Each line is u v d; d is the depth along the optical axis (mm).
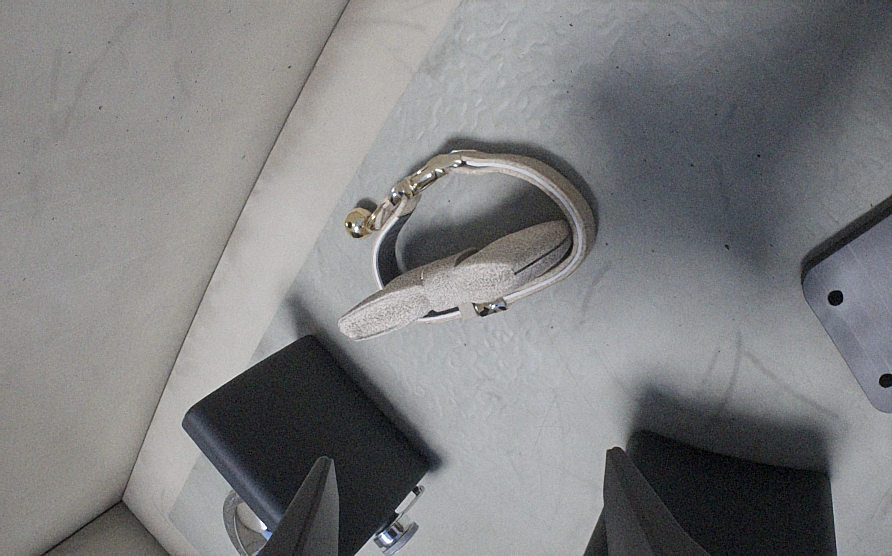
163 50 212
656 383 271
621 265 262
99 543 489
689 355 260
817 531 211
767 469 252
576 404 291
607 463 123
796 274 230
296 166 323
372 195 306
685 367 262
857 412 233
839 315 218
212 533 468
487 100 266
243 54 252
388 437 330
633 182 250
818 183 217
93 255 264
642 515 103
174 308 367
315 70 301
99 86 199
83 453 396
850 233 216
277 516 266
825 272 216
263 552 97
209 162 290
